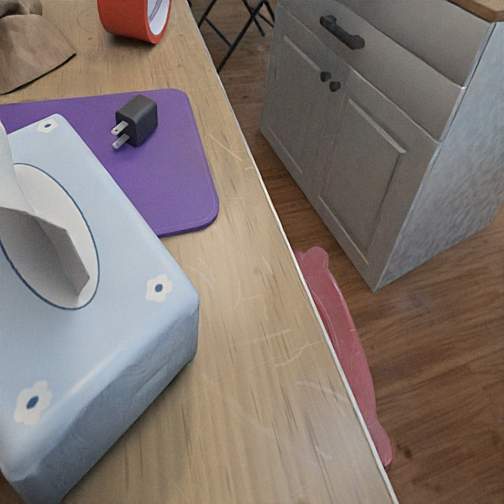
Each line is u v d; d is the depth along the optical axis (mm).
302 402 219
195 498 184
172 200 314
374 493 193
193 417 208
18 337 166
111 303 182
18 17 413
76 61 462
